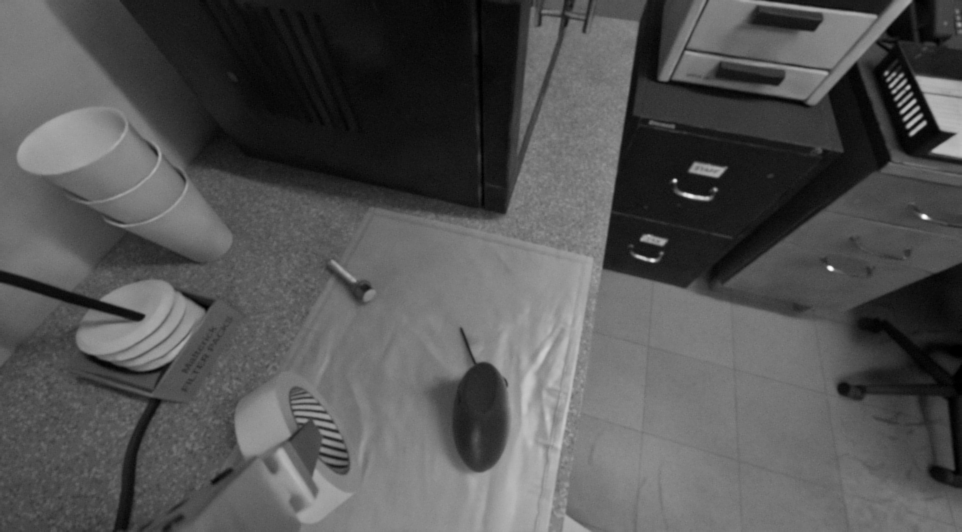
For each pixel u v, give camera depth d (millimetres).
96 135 325
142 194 319
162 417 340
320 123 386
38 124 355
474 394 282
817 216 906
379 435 329
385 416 337
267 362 365
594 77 590
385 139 380
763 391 1214
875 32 699
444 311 389
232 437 331
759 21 715
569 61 612
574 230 441
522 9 243
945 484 1079
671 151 898
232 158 507
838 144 790
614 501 1066
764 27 741
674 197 1023
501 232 440
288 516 156
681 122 829
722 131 816
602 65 606
